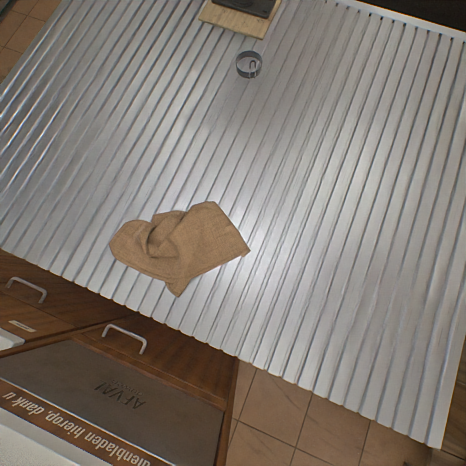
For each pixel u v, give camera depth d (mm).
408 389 539
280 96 704
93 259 611
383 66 720
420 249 616
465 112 683
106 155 672
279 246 623
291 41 745
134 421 461
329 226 620
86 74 730
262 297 585
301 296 584
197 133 696
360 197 639
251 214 630
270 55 735
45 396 432
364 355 555
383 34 745
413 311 573
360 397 537
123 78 725
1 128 696
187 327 573
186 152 678
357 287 587
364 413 530
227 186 656
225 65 730
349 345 560
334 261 601
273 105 698
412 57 725
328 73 718
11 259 1161
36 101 713
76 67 746
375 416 537
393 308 575
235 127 685
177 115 700
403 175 646
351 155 661
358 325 568
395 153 660
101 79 726
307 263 601
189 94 717
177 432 480
